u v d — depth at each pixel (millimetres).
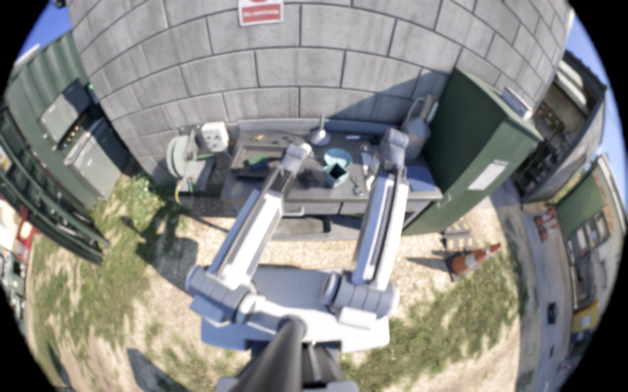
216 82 827
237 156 923
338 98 962
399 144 488
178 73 728
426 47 638
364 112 1036
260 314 457
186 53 645
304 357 312
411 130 885
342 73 837
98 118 1428
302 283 518
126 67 569
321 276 531
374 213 407
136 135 1022
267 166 934
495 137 531
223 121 1056
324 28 632
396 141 487
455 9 400
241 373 196
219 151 1274
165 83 755
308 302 486
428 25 533
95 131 1393
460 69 647
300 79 863
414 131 876
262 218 453
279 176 542
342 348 406
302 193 856
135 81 675
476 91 570
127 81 646
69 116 757
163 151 1207
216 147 1140
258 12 545
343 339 422
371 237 391
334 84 888
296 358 149
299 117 1079
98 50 364
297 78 858
